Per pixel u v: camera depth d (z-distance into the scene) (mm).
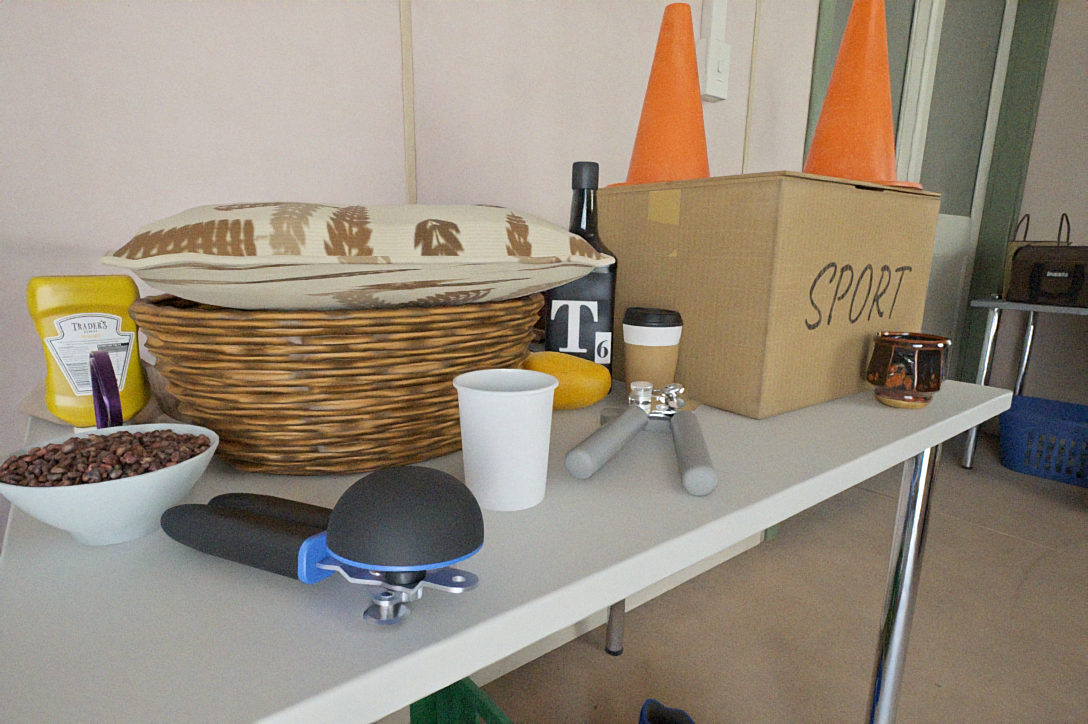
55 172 697
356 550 264
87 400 478
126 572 321
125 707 229
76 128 701
